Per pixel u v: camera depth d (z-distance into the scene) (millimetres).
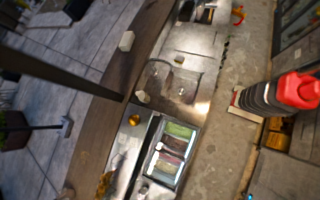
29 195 1970
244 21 1697
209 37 791
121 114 606
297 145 750
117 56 710
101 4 2854
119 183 524
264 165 993
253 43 1580
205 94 724
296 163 698
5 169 2383
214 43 772
